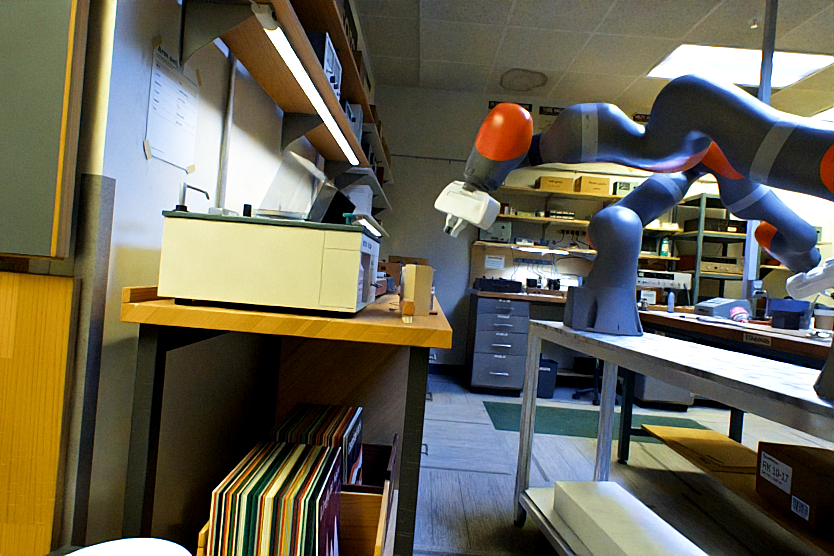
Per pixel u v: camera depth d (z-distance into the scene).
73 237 0.863
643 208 1.622
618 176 4.439
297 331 0.899
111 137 0.879
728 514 2.060
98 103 0.862
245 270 0.925
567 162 1.099
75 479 0.861
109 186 0.883
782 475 1.662
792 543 1.856
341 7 1.631
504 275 4.421
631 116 4.435
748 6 2.790
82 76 0.834
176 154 1.103
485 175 1.097
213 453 1.460
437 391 3.798
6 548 0.842
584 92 4.227
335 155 2.399
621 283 1.556
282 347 1.782
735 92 0.911
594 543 1.402
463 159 4.453
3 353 0.842
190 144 1.162
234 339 1.550
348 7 2.907
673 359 1.072
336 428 1.473
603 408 1.875
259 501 1.013
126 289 0.902
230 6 1.039
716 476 1.927
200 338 1.137
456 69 3.978
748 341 1.568
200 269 0.926
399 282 2.800
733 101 0.903
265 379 1.909
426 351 0.927
